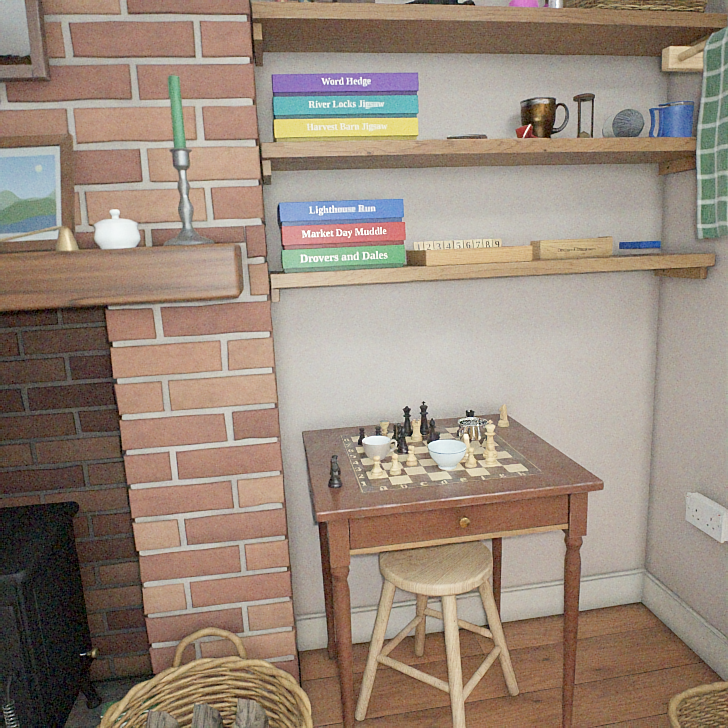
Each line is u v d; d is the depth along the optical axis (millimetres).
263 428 1260
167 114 1122
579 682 1664
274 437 1274
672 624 1856
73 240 1002
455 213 1694
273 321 1669
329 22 1351
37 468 1617
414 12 1354
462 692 1402
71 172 1050
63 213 1044
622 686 1640
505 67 1642
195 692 1299
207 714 1203
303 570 1819
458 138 1482
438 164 1602
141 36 1090
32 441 1602
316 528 1801
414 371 1760
